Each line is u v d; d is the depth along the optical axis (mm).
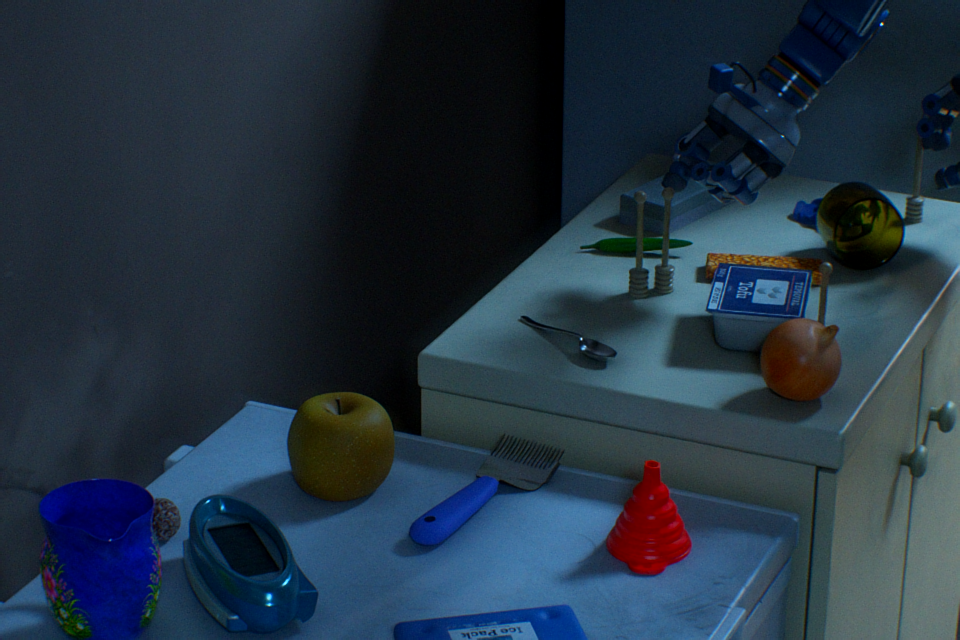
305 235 2719
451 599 2162
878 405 2381
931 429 2654
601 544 2251
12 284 2205
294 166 2667
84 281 2316
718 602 2158
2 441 2233
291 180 2666
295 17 2609
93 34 2255
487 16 3069
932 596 2824
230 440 2435
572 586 2183
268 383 2699
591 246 2663
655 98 3179
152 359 2459
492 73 3114
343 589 2176
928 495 2701
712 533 2270
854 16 2436
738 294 2452
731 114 2514
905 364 2459
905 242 2695
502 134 3178
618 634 2109
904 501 2591
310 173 2704
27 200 2204
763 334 2418
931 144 2665
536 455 2380
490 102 3124
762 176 2512
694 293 2566
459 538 2260
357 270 2855
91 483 2097
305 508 2310
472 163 3105
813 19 2498
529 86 3233
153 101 2374
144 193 2389
